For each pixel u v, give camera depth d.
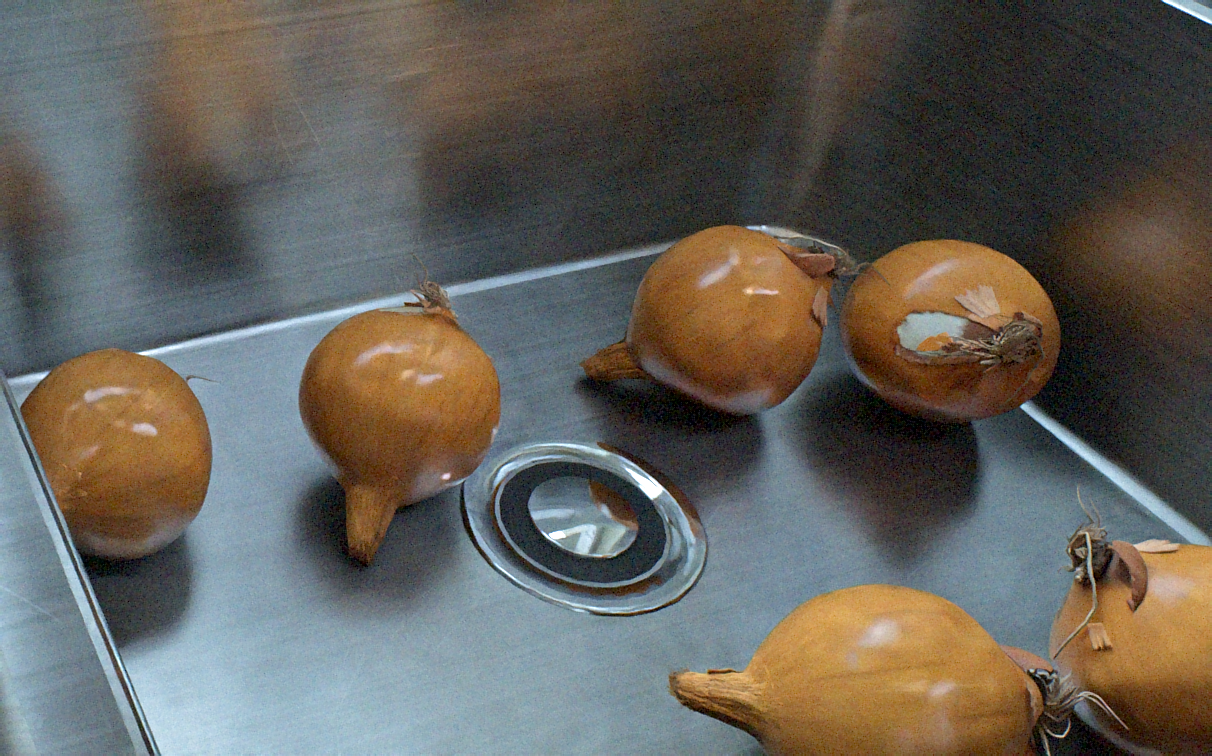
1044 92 0.599
